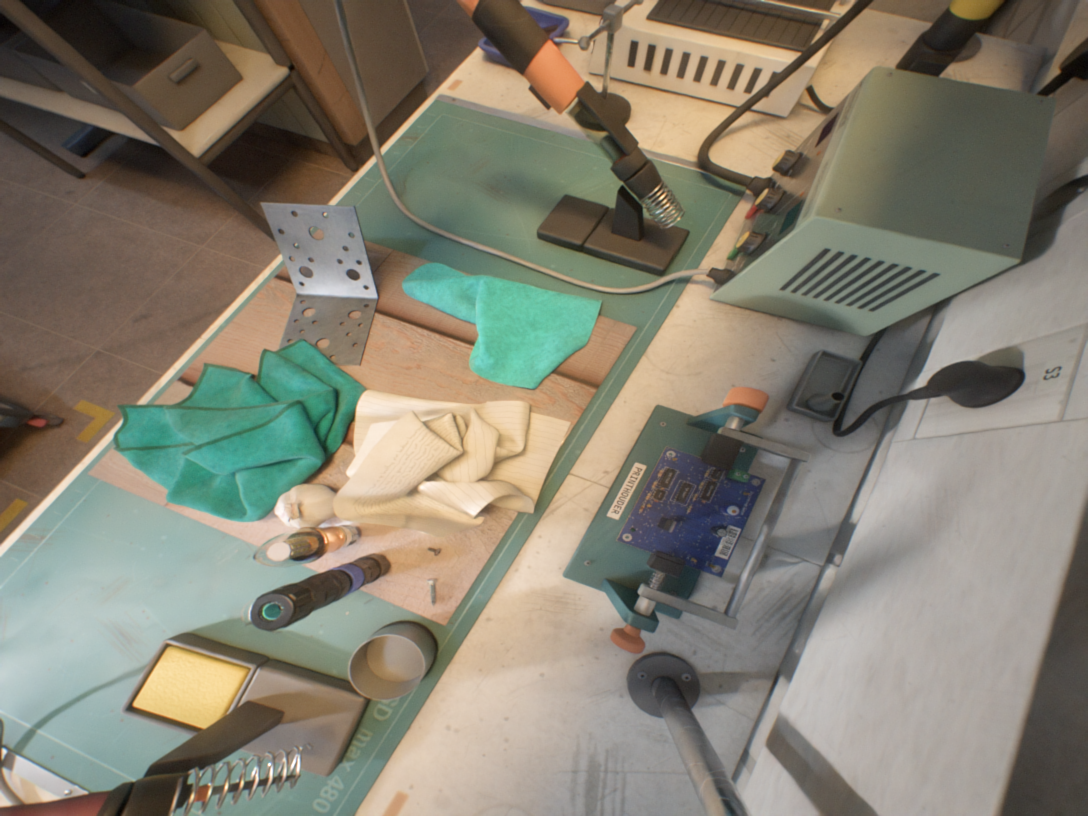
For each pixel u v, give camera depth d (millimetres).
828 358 384
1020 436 208
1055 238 263
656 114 476
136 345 1280
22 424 1212
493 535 342
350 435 367
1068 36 396
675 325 400
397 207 440
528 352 384
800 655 310
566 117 476
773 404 376
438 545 340
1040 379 216
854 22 514
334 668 318
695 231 426
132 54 1102
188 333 1289
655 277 412
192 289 1333
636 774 299
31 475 1169
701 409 376
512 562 338
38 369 1261
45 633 328
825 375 379
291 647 323
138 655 322
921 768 166
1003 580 178
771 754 235
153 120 917
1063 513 172
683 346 394
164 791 213
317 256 378
